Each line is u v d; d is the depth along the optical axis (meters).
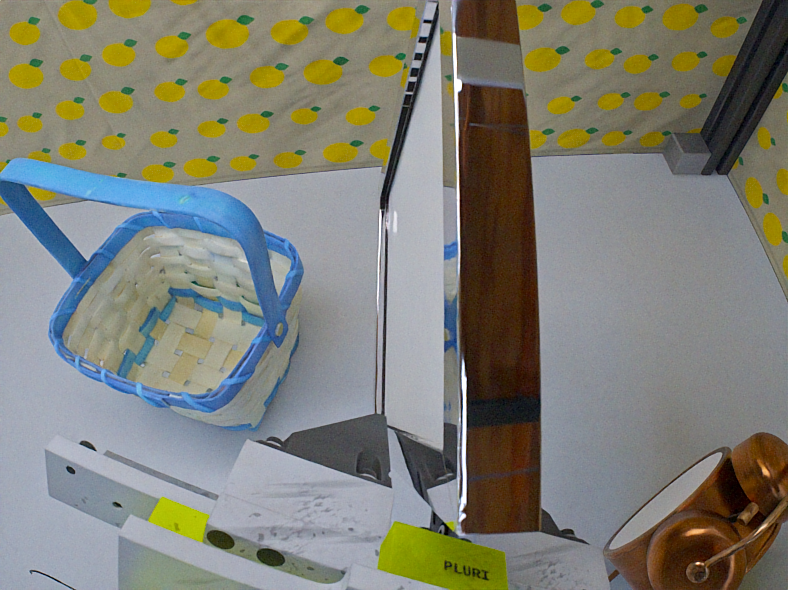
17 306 0.527
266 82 0.484
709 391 0.442
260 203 0.577
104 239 0.565
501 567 0.114
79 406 0.465
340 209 0.566
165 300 0.497
